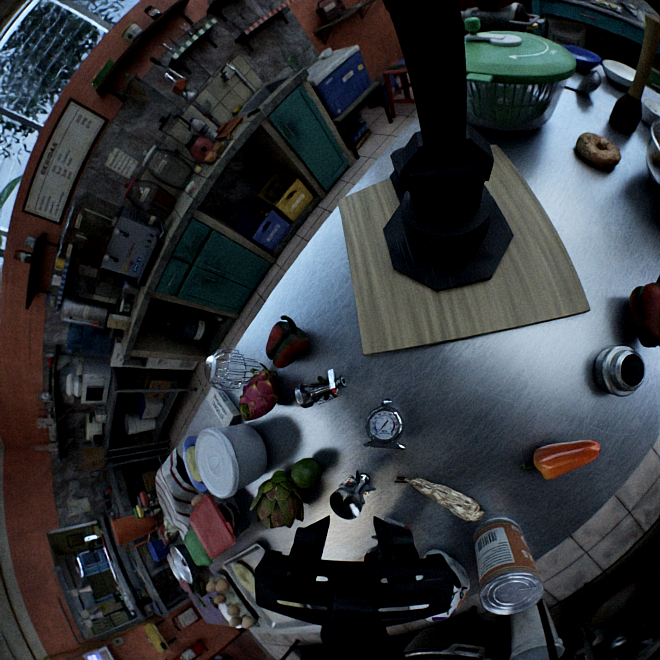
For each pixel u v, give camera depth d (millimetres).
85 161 744
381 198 372
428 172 190
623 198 143
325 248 437
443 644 380
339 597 82
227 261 1486
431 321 295
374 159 1483
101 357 1521
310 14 749
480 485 225
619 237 155
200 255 1305
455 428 262
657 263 114
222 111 1095
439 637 438
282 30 799
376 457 311
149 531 697
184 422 2261
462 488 236
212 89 936
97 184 899
